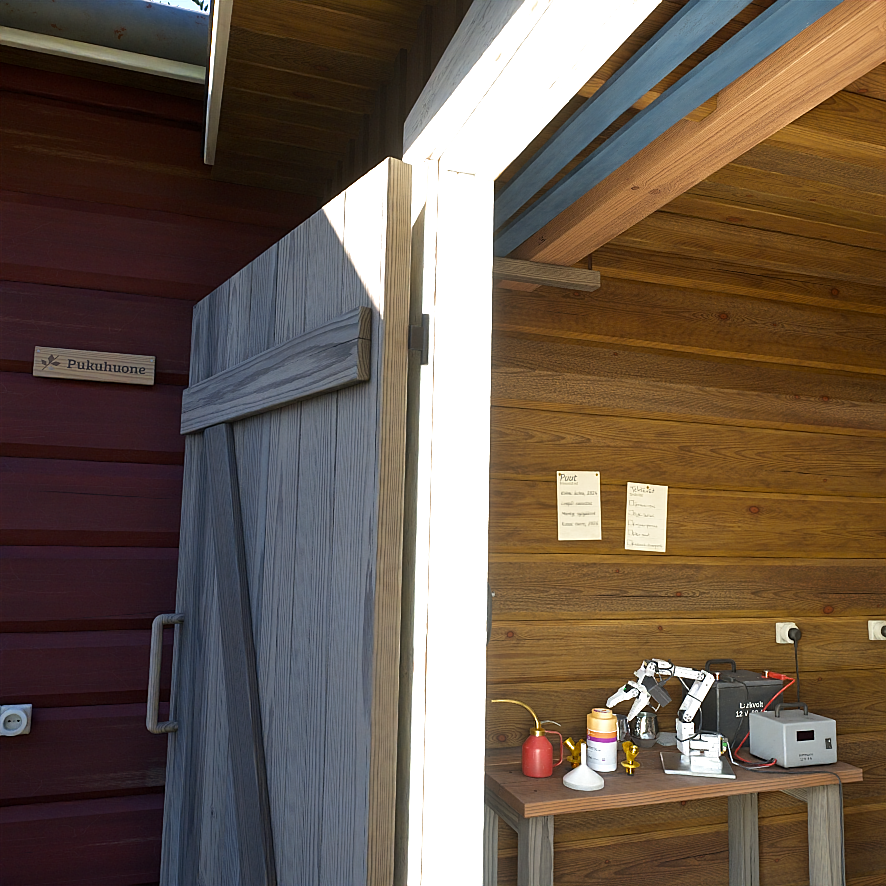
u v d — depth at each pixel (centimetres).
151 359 206.0
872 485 286.2
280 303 134.9
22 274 200.3
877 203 206.6
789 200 208.0
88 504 199.2
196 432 168.7
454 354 108.3
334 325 111.1
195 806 151.5
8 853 186.3
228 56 146.9
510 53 87.9
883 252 248.8
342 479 109.8
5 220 199.0
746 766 215.1
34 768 189.6
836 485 280.6
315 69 150.1
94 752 194.2
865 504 284.0
